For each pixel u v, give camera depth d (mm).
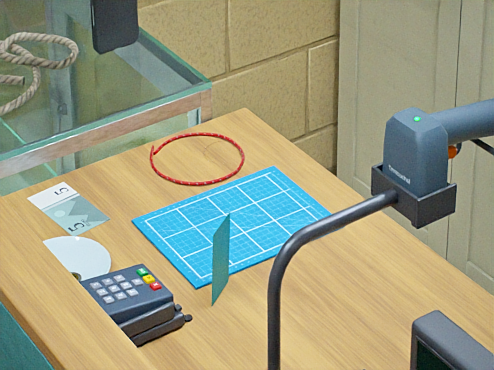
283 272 1286
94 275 1737
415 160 1319
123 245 1801
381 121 3446
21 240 1525
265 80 3456
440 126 1326
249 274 1742
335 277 1734
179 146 2016
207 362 1596
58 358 1352
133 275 1665
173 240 1802
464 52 3102
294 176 1941
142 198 1897
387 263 1759
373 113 3467
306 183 1924
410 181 1334
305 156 1987
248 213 1854
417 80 3284
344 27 3478
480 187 3173
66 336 1380
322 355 1604
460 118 1357
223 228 1675
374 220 1843
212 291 1678
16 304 1426
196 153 1998
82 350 1360
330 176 1939
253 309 1680
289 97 3523
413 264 1756
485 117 1374
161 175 1941
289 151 1999
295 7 3438
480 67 3073
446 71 3171
